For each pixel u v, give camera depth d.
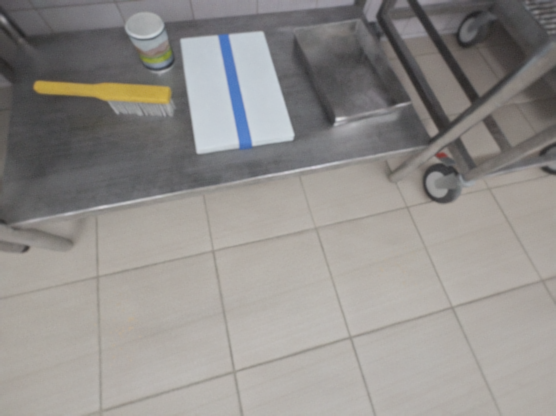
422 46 1.016
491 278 0.707
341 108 0.626
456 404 0.597
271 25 0.713
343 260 0.697
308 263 0.688
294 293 0.659
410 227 0.744
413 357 0.626
